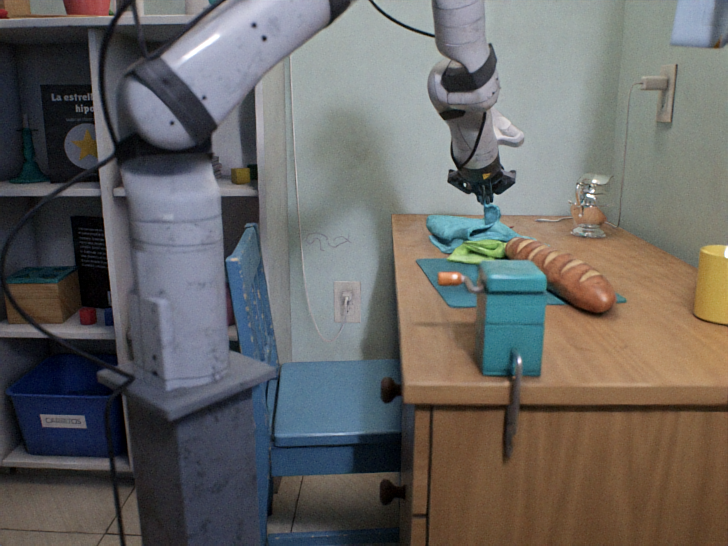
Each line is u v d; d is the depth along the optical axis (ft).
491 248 3.728
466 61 2.850
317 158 5.287
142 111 1.848
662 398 2.096
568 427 2.172
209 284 2.113
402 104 5.165
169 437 2.130
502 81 5.105
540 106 5.148
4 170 4.928
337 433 3.491
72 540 4.330
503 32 5.010
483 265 2.195
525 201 5.344
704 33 2.729
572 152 5.235
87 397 4.777
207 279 2.103
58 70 5.075
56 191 2.020
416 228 4.718
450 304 2.896
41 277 4.897
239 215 5.350
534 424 2.171
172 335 2.089
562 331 2.579
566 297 2.905
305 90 5.151
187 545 2.205
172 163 2.126
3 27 4.011
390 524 4.565
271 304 4.592
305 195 5.367
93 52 4.118
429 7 4.974
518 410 2.072
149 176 2.064
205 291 2.104
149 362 2.144
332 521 4.595
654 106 4.403
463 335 2.531
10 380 5.038
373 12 4.991
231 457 2.295
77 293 5.172
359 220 5.412
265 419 3.442
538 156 5.249
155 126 1.870
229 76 1.937
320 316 5.633
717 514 2.251
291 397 3.907
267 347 4.065
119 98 1.982
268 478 3.539
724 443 2.178
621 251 4.014
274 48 2.000
